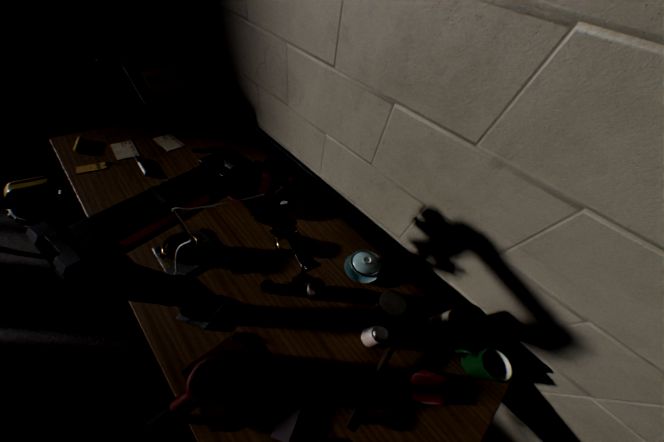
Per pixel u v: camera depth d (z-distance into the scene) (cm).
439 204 57.0
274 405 53.8
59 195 106.5
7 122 134.7
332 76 59.7
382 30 44.7
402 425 55.0
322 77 62.4
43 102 240.2
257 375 55.7
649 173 30.2
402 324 69.9
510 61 34.0
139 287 36.4
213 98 124.3
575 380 55.9
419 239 69.1
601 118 30.6
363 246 85.5
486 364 65.9
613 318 42.5
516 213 44.9
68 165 88.1
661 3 23.6
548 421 71.2
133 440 103.8
